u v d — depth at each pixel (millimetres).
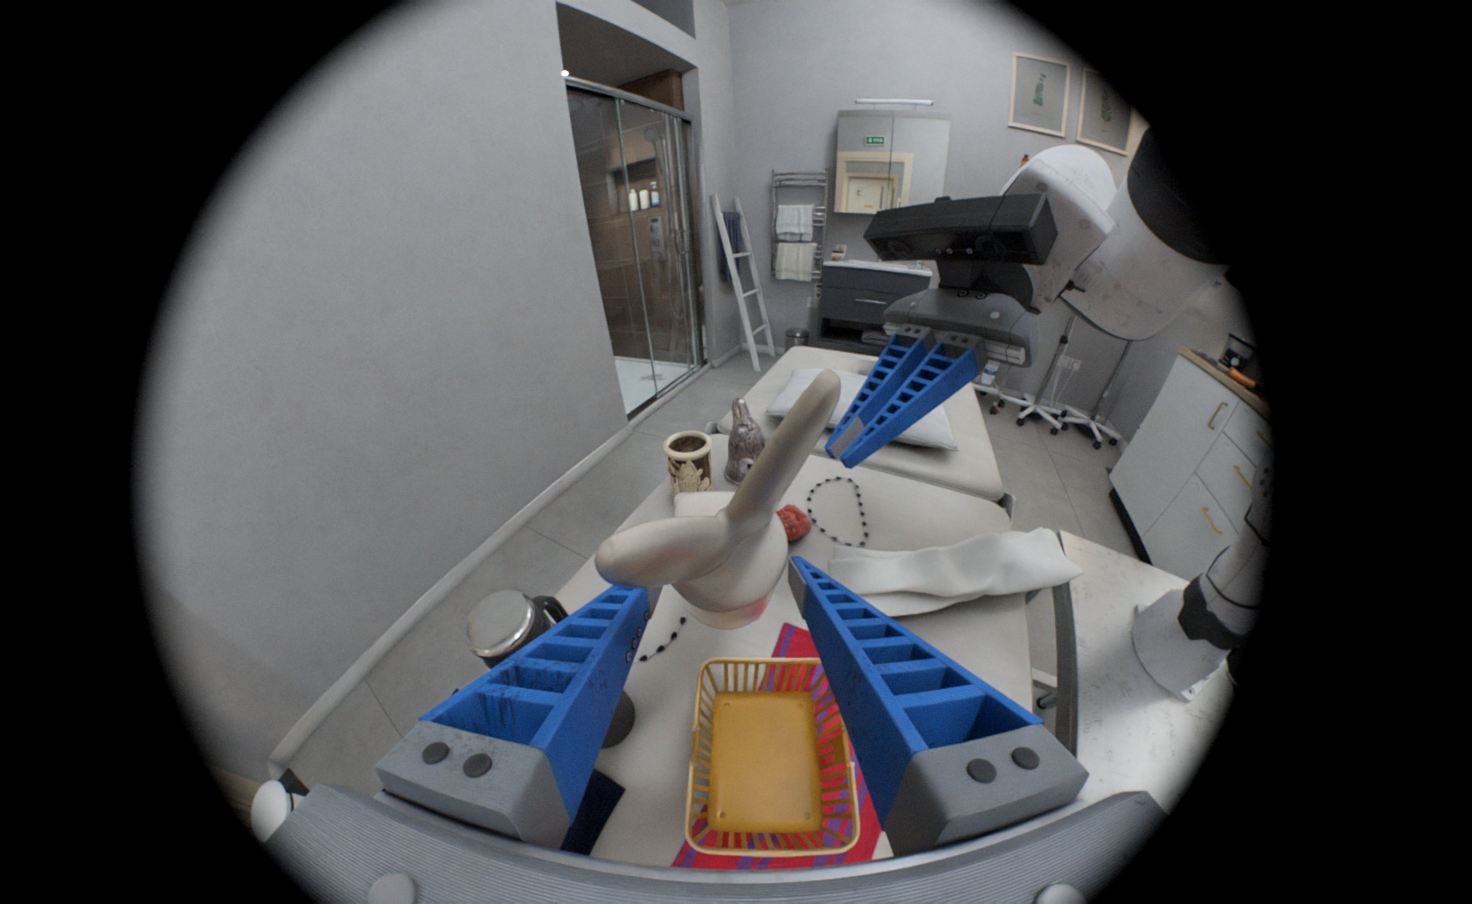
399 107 544
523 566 1313
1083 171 138
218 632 484
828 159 1849
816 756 298
